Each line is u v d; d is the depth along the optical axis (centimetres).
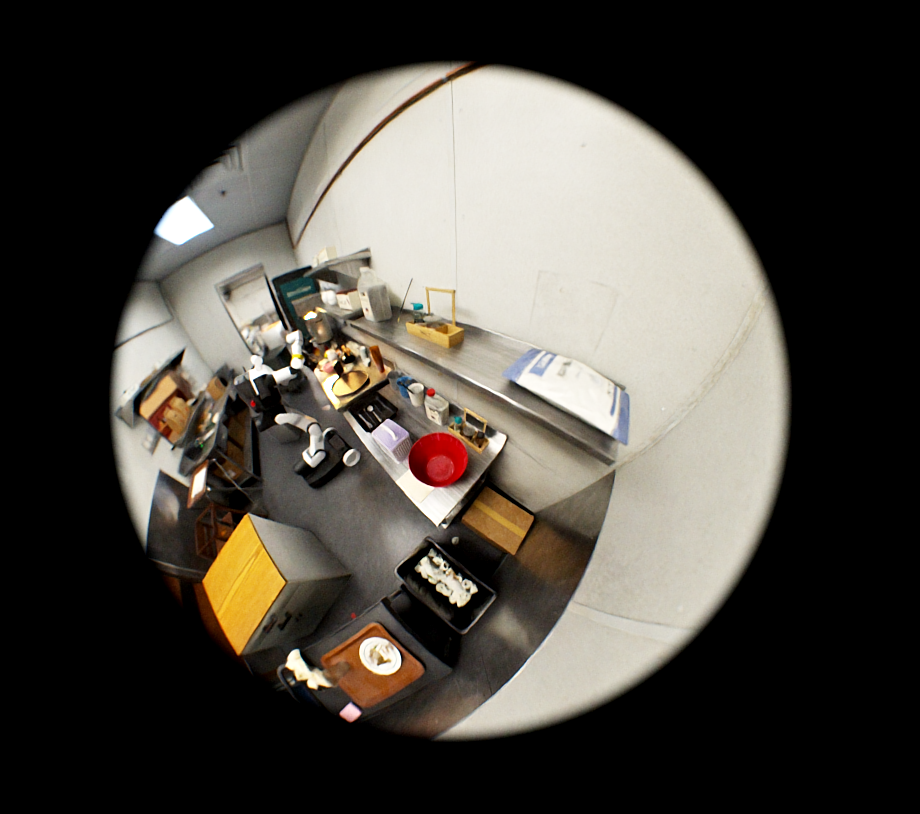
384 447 83.4
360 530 127.4
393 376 134.3
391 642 31.6
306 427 133.2
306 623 49.0
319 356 179.5
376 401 125.7
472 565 109.0
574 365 38.3
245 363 233.7
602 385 33.1
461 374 48.1
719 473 10.1
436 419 105.9
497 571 92.4
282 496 139.6
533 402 39.6
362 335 164.6
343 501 145.6
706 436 16.4
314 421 139.5
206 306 125.4
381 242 70.6
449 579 74.5
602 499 49.6
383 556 113.0
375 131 23.1
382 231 65.2
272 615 28.9
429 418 111.2
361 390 129.9
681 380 25.1
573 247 29.7
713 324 13.3
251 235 129.5
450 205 40.3
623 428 27.4
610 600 16.5
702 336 16.7
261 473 154.9
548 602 32.2
